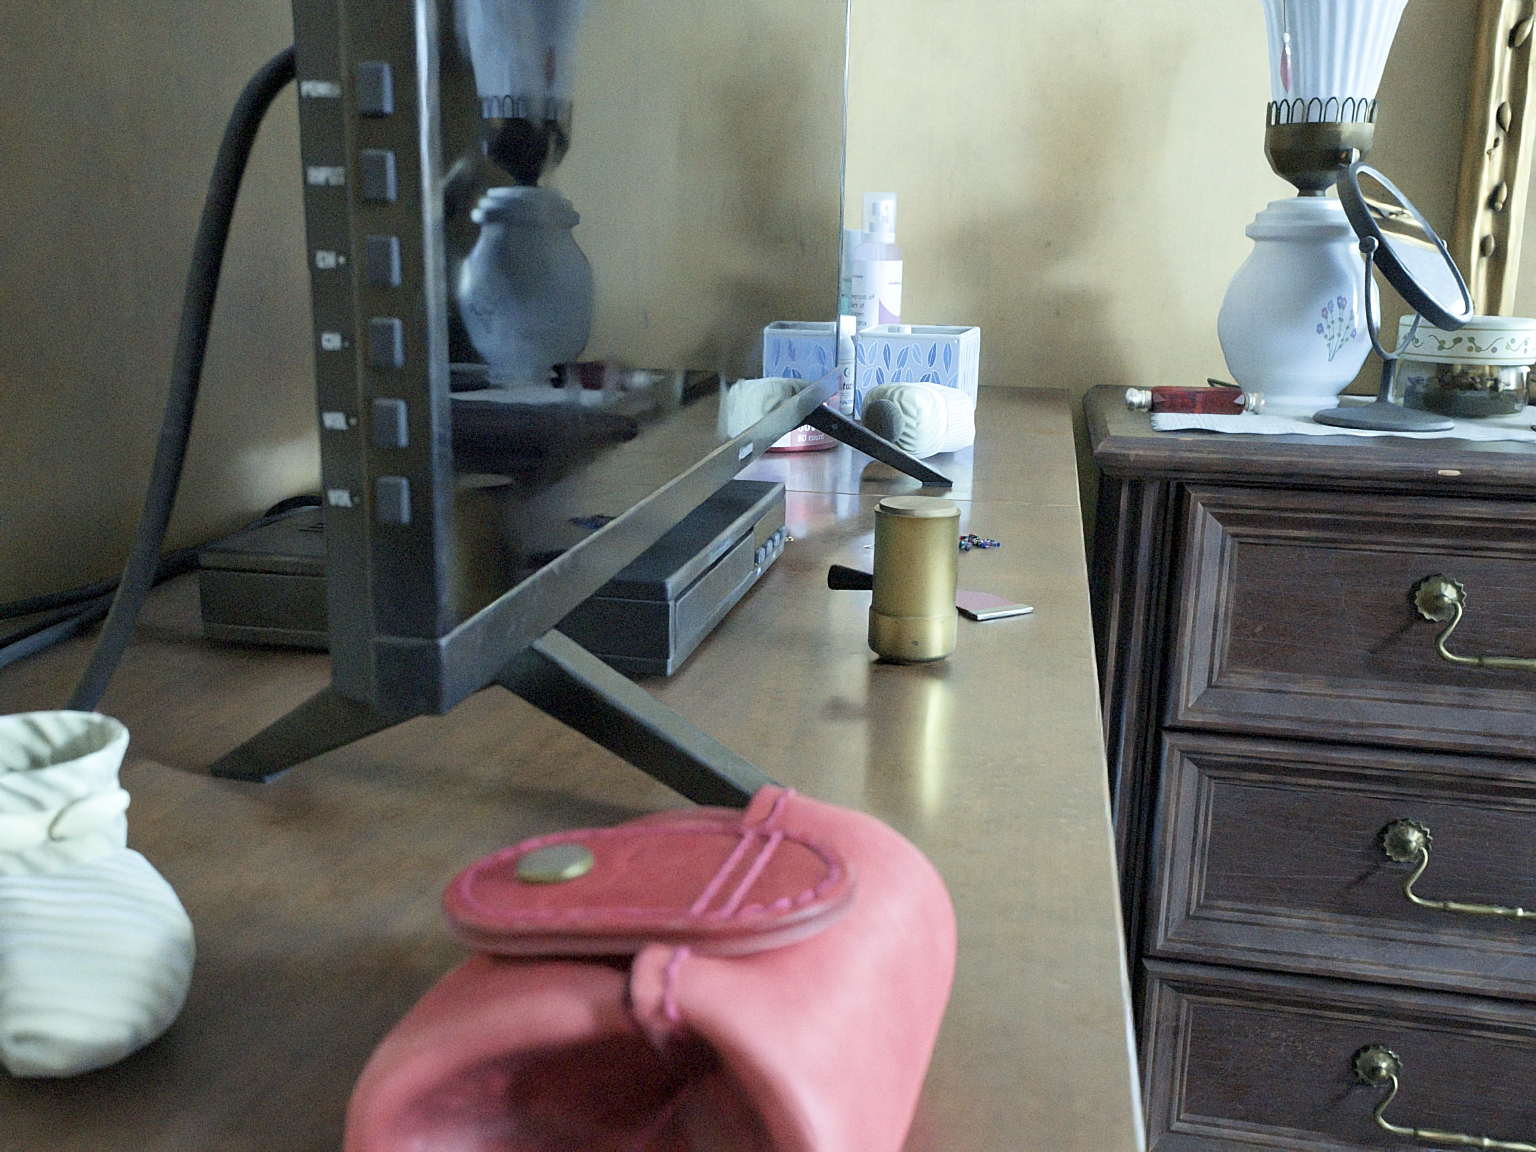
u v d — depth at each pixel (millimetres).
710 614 576
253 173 778
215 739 454
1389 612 1204
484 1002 211
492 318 334
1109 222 1600
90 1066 264
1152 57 1553
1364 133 1332
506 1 332
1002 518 845
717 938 215
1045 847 386
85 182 646
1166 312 1610
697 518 621
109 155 661
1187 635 1213
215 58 738
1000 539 785
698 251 546
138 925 278
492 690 508
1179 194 1579
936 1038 292
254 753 414
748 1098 203
